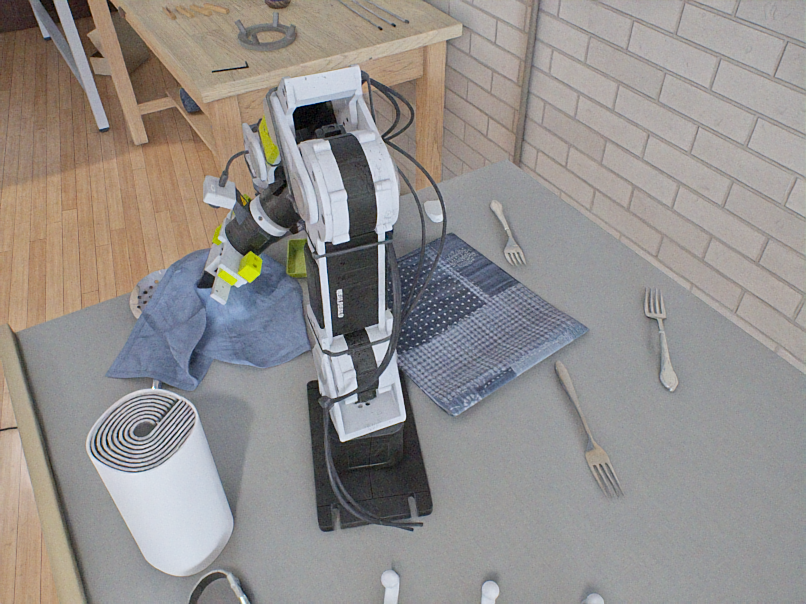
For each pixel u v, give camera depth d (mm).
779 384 898
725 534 745
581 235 1133
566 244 1116
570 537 743
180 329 949
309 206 549
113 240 2602
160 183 2886
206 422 860
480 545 737
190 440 615
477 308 999
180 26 1806
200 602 696
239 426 855
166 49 1700
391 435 755
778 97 1174
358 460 780
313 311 691
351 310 677
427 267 1068
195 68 1619
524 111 1753
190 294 1006
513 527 752
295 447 831
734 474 799
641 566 719
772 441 833
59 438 844
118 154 3058
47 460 808
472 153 2054
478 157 2034
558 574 713
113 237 2615
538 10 1587
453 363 921
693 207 1412
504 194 1223
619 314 996
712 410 867
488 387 875
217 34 1766
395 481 783
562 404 876
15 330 2254
